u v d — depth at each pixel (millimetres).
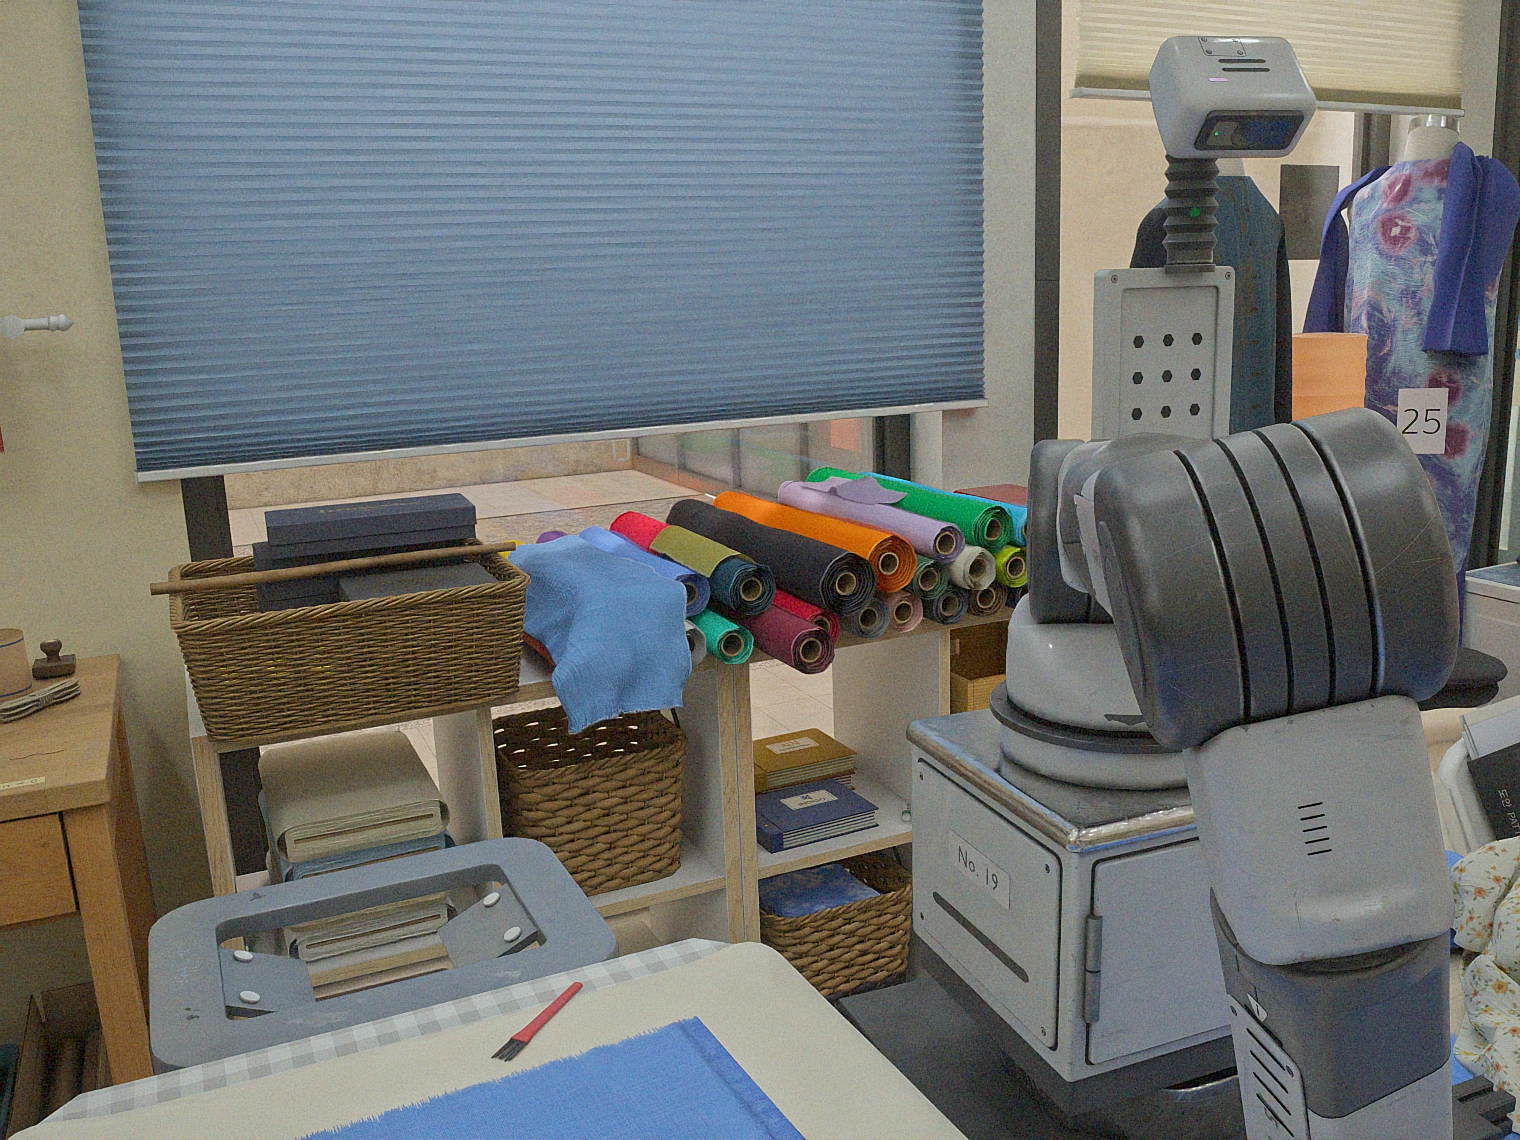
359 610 1617
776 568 2009
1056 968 730
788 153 2224
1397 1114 439
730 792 1993
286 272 1913
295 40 1859
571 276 2104
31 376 1820
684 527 2334
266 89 1852
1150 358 883
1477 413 2727
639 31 2074
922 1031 927
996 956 792
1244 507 383
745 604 1895
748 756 1994
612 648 1727
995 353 2525
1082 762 751
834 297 2313
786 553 1992
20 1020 1978
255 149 1866
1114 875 708
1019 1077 856
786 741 2408
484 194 2019
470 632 1694
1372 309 2798
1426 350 2727
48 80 1758
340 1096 678
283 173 1889
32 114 1757
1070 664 757
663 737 2083
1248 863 401
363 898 953
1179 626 380
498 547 1872
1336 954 398
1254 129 775
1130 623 403
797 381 2311
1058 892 719
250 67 1842
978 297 2451
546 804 1894
